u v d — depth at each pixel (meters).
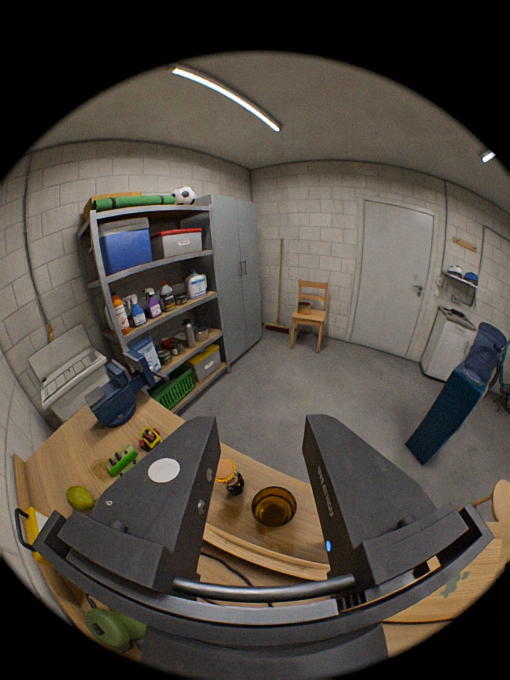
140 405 0.584
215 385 2.039
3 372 0.409
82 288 0.935
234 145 1.083
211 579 0.203
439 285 1.528
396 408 1.609
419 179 0.902
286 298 2.837
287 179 1.733
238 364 2.334
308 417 0.096
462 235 0.980
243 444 1.452
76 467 0.356
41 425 0.702
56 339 0.848
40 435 0.607
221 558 0.243
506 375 1.214
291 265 2.498
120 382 0.497
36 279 0.575
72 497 0.239
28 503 0.174
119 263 0.863
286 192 1.866
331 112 0.430
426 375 1.961
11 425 0.329
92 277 0.976
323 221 1.914
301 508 0.328
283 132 0.837
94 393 0.468
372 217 1.569
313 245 2.177
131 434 0.484
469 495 0.674
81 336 1.035
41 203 0.322
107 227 0.680
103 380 1.000
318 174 1.520
